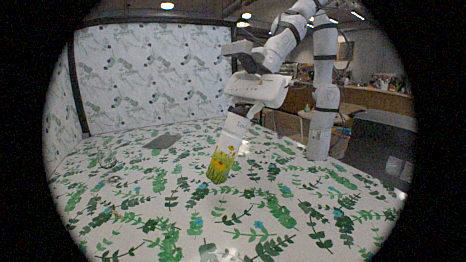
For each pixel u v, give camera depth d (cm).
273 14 496.1
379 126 122.7
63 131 78.8
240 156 77.0
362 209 42.9
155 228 40.1
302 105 466.9
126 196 51.4
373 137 128.2
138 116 121.8
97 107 107.6
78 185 55.4
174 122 135.0
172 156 78.5
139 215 44.0
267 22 577.5
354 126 139.4
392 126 114.3
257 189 54.5
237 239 37.3
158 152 82.9
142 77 114.8
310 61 676.3
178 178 61.3
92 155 80.0
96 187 55.1
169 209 46.6
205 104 141.5
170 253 33.8
